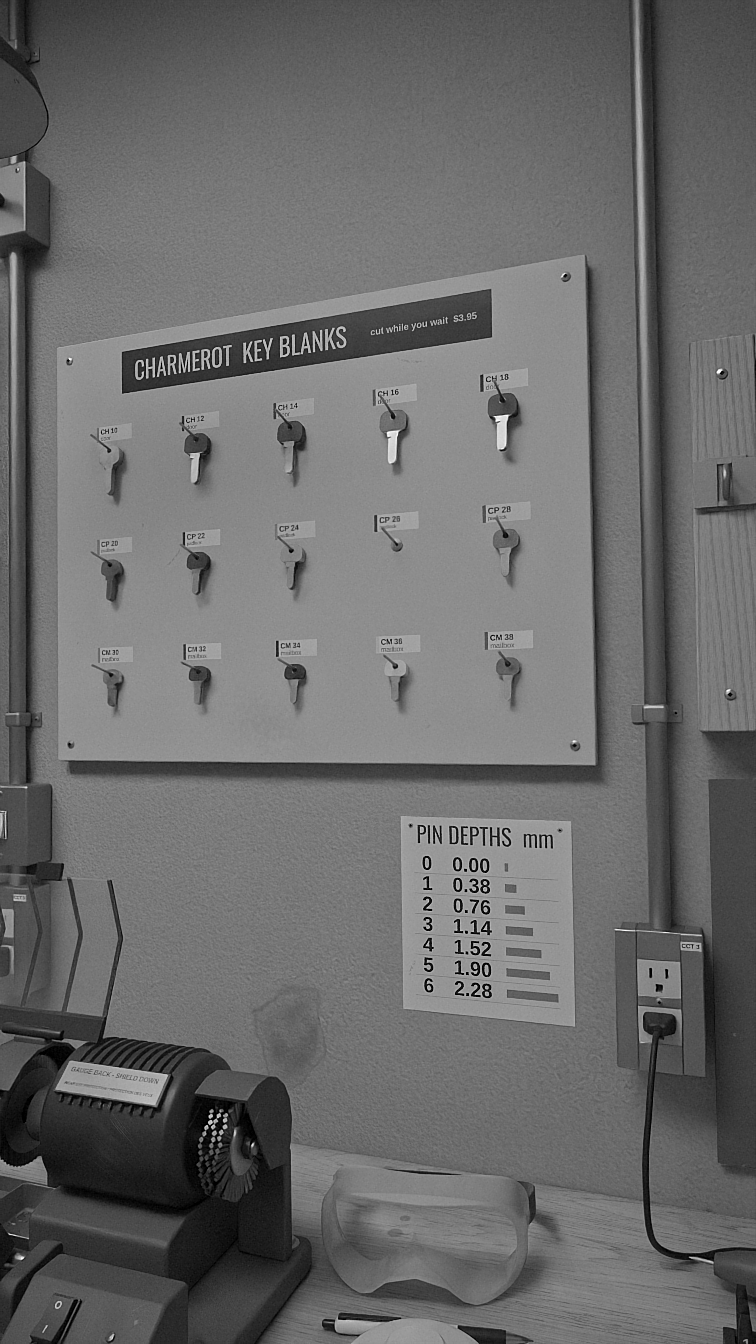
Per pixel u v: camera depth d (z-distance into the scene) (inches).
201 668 37.56
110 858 39.98
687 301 32.31
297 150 37.68
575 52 33.86
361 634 35.54
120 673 39.07
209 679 37.61
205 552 37.99
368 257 36.49
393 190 36.20
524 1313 26.13
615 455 33.03
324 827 36.57
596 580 33.16
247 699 37.17
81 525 40.15
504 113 34.73
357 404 35.82
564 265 33.19
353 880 36.09
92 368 40.14
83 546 40.08
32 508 41.86
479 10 35.16
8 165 40.81
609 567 33.01
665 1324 25.58
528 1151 33.52
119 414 39.60
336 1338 25.20
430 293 34.90
